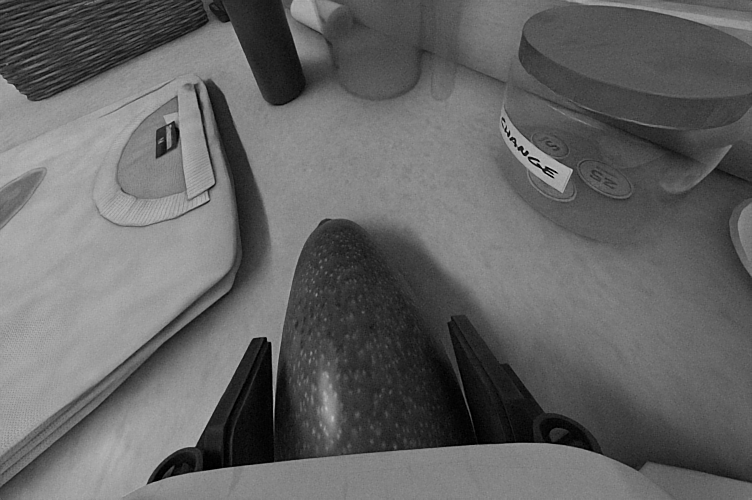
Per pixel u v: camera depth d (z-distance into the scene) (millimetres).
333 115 254
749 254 107
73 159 237
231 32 476
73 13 397
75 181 213
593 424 97
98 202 187
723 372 101
